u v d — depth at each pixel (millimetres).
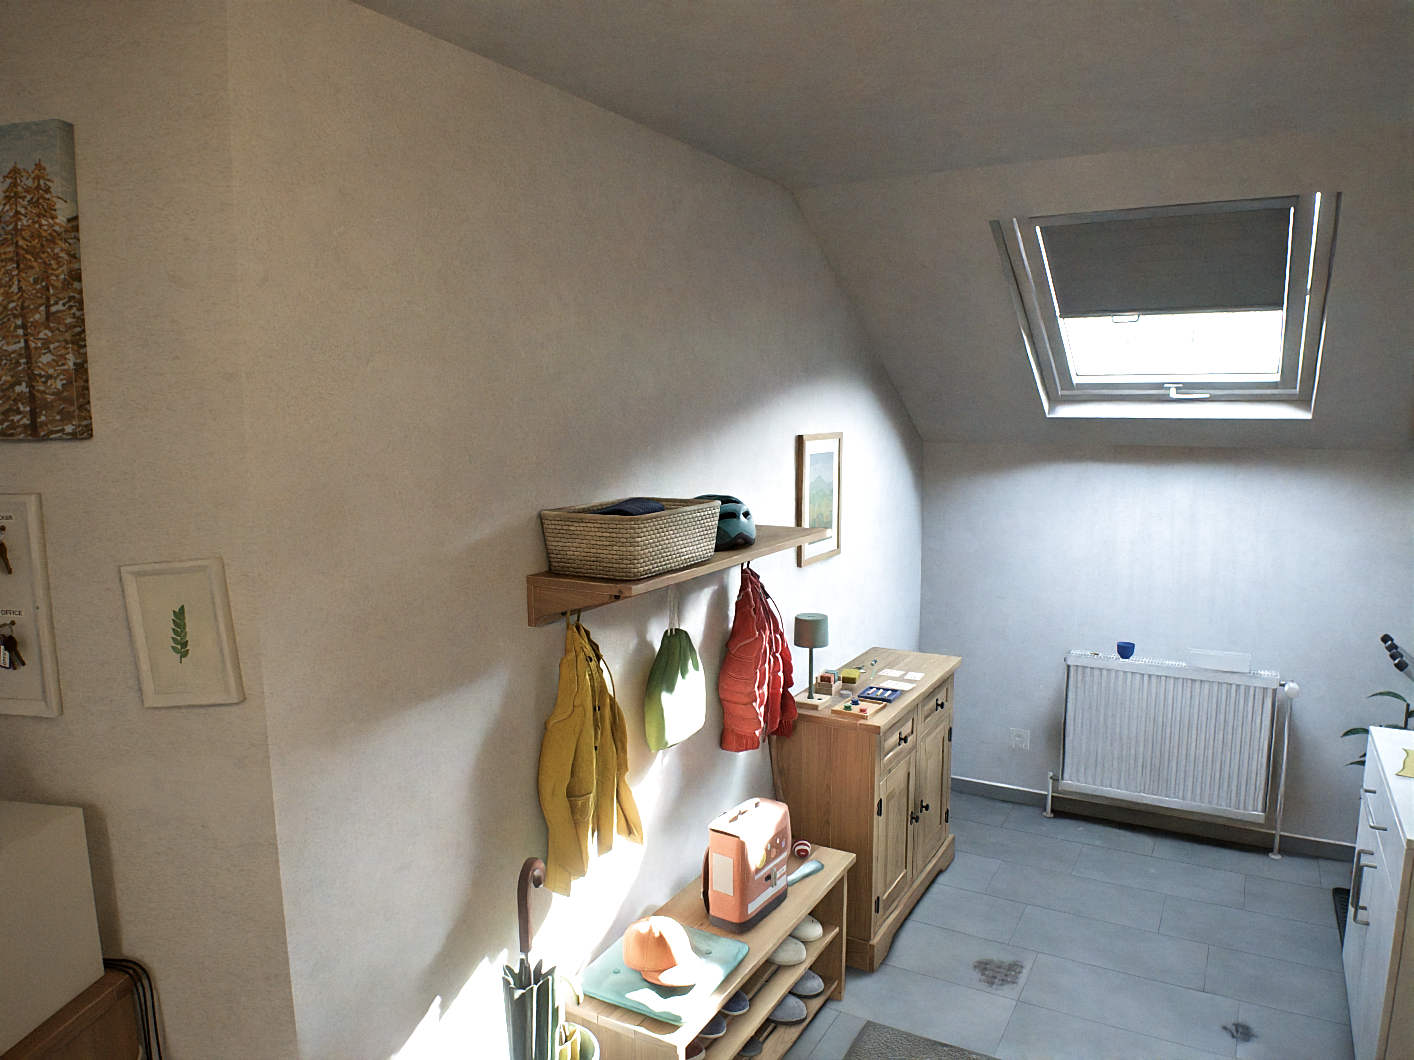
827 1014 2762
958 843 3860
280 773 1511
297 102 1460
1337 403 3222
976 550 4222
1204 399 3544
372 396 1630
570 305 2078
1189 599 3799
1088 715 3938
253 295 1421
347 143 1548
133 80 1377
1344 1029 2596
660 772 2514
